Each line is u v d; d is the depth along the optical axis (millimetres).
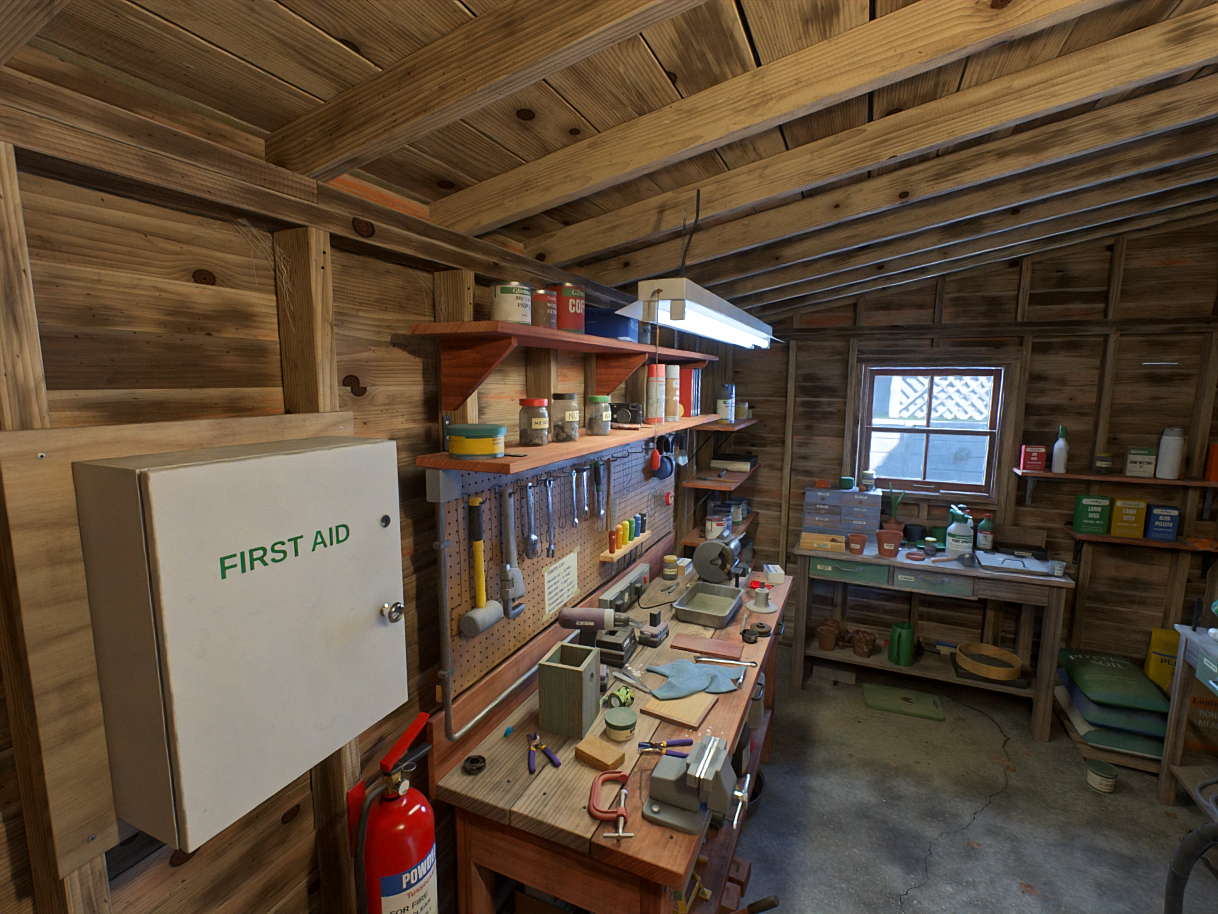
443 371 1265
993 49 1092
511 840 1277
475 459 1158
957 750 2844
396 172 1171
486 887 1401
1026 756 2802
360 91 877
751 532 4015
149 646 651
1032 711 2967
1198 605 2346
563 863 1225
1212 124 1659
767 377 3839
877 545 3356
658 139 1103
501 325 1095
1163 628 3117
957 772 2684
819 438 3750
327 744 846
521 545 1578
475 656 1415
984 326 3231
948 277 3312
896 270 2734
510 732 1487
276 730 768
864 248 2419
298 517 779
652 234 1555
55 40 706
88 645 696
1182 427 3012
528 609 1634
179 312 871
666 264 1950
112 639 682
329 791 1117
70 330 751
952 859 2196
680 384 2489
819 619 3895
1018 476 3336
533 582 1650
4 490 620
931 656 3365
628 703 1590
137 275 816
